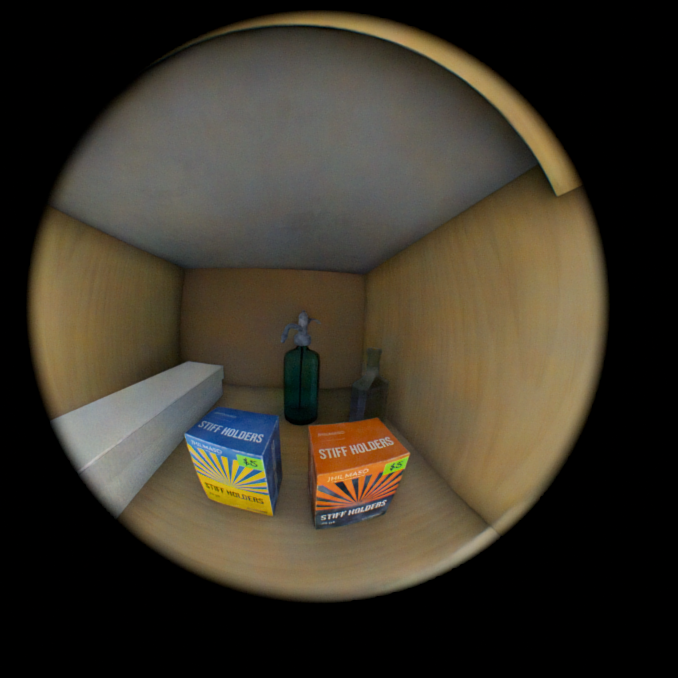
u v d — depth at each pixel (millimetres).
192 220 184
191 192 129
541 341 56
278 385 435
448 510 63
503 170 61
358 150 96
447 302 176
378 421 144
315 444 113
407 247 264
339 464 90
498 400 87
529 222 60
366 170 117
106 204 84
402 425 233
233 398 339
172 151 71
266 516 85
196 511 64
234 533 55
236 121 65
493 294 109
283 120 71
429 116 52
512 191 67
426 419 181
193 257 336
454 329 161
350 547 52
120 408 97
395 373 286
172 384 209
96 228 111
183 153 78
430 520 60
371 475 86
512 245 83
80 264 93
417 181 117
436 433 154
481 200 107
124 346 201
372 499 85
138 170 71
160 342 320
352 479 84
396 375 282
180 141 66
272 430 128
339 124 74
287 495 118
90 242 106
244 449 97
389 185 131
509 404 74
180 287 406
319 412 320
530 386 58
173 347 372
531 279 67
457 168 85
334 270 463
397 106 52
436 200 135
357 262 382
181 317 411
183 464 120
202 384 254
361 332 472
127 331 213
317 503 77
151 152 62
